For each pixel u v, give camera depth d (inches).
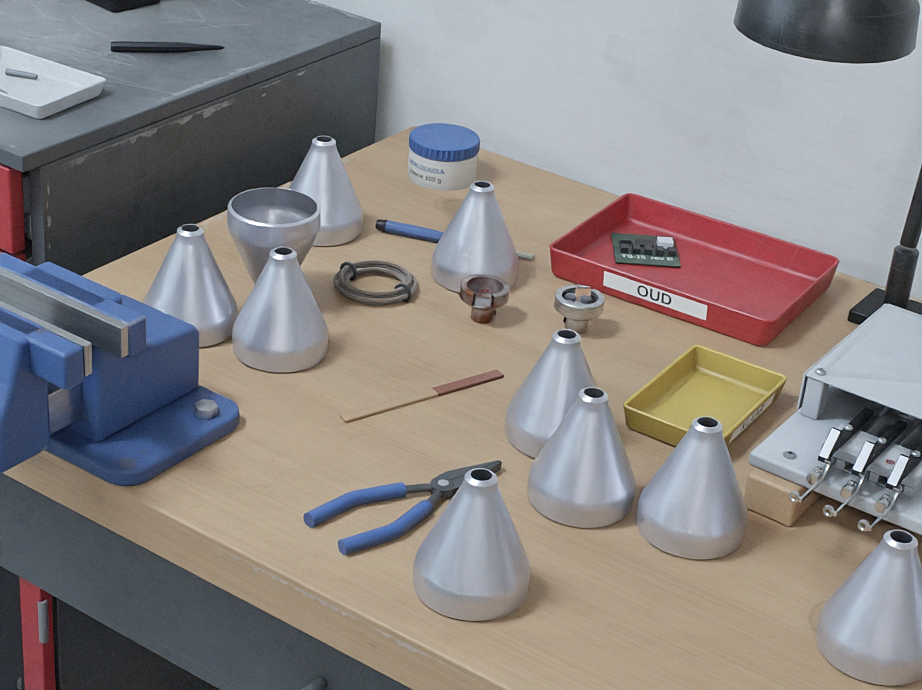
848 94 64.04
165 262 56.94
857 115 64.14
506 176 71.07
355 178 69.74
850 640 44.96
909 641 44.68
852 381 52.37
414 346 58.44
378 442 53.18
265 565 47.52
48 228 61.73
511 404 53.67
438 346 58.57
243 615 50.73
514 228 66.91
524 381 53.49
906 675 44.93
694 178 69.02
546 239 66.30
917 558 44.68
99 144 62.46
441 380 56.66
